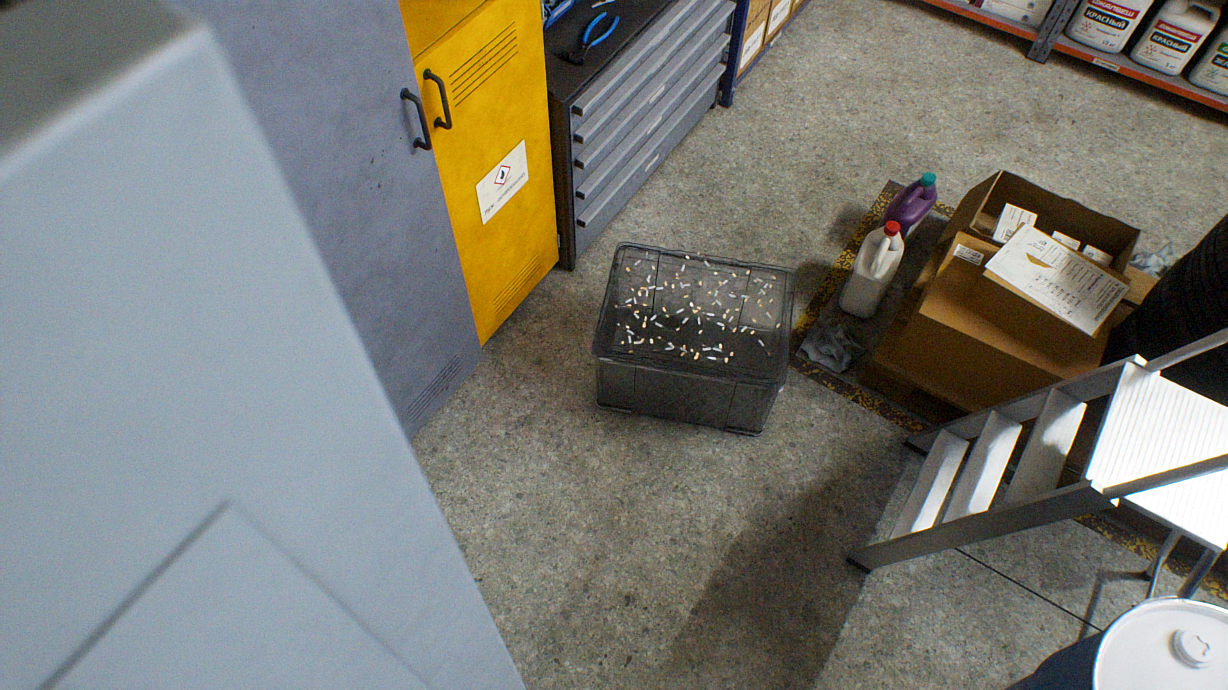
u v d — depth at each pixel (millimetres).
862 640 2064
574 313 2612
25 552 205
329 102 1386
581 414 2410
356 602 398
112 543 230
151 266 196
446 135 1777
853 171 2979
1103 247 2506
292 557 323
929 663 2035
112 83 167
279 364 256
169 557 256
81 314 185
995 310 2085
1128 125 3135
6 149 156
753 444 2363
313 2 1254
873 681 2010
